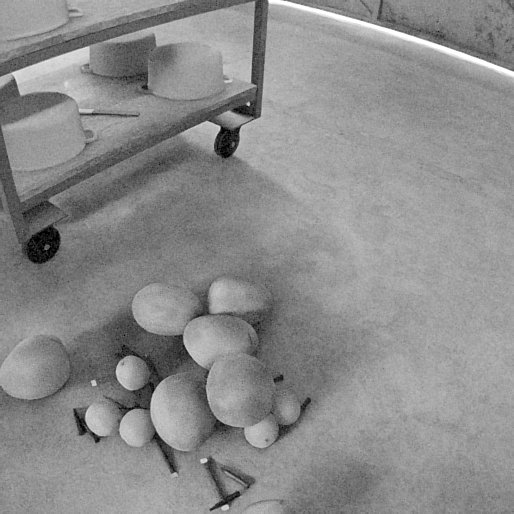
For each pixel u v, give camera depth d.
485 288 1.379
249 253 1.422
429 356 1.197
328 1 3.219
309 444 1.020
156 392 0.966
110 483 0.935
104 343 1.172
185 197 1.597
